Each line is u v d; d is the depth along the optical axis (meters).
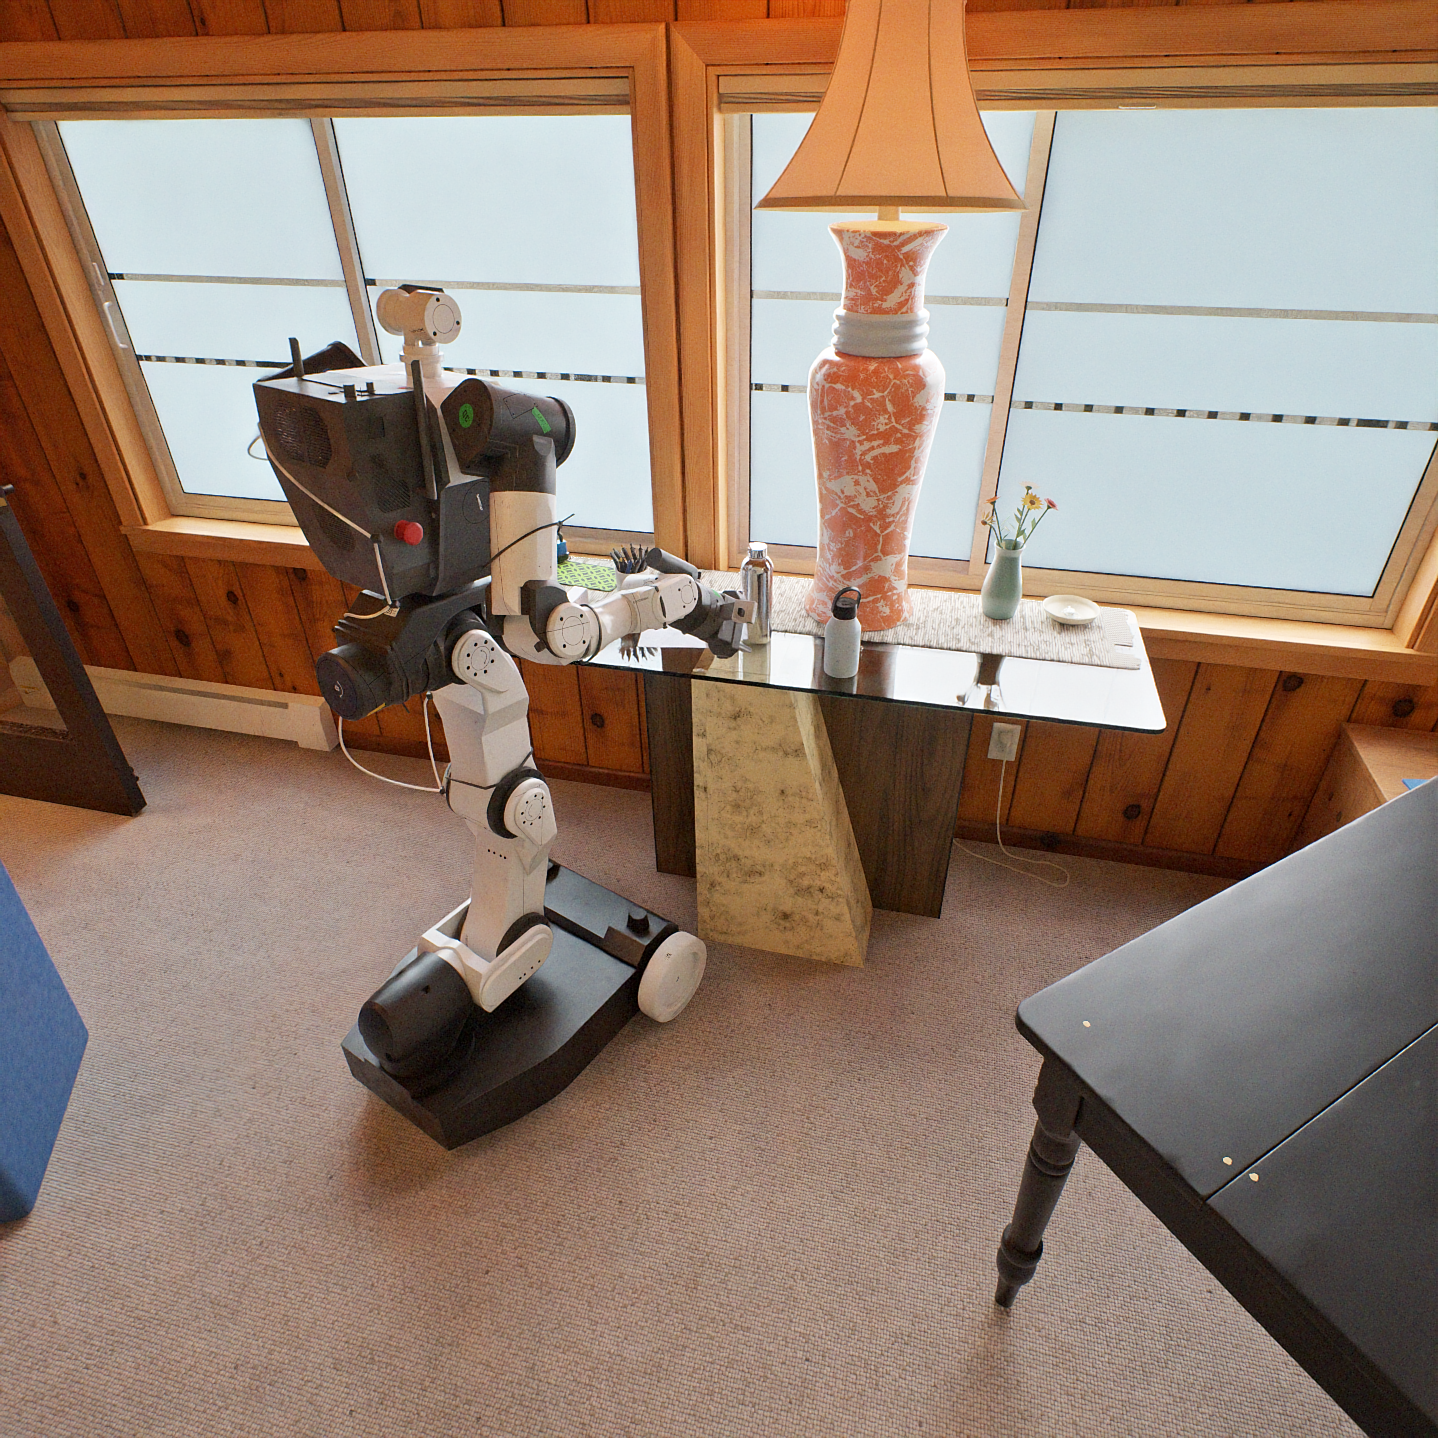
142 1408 1.441
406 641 1.378
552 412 1.222
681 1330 1.530
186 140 2.162
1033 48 1.607
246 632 2.825
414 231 2.185
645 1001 1.962
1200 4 1.533
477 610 1.540
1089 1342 1.511
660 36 1.725
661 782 2.294
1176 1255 1.626
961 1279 1.595
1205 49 1.554
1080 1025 1.162
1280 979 1.222
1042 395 2.016
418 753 2.909
